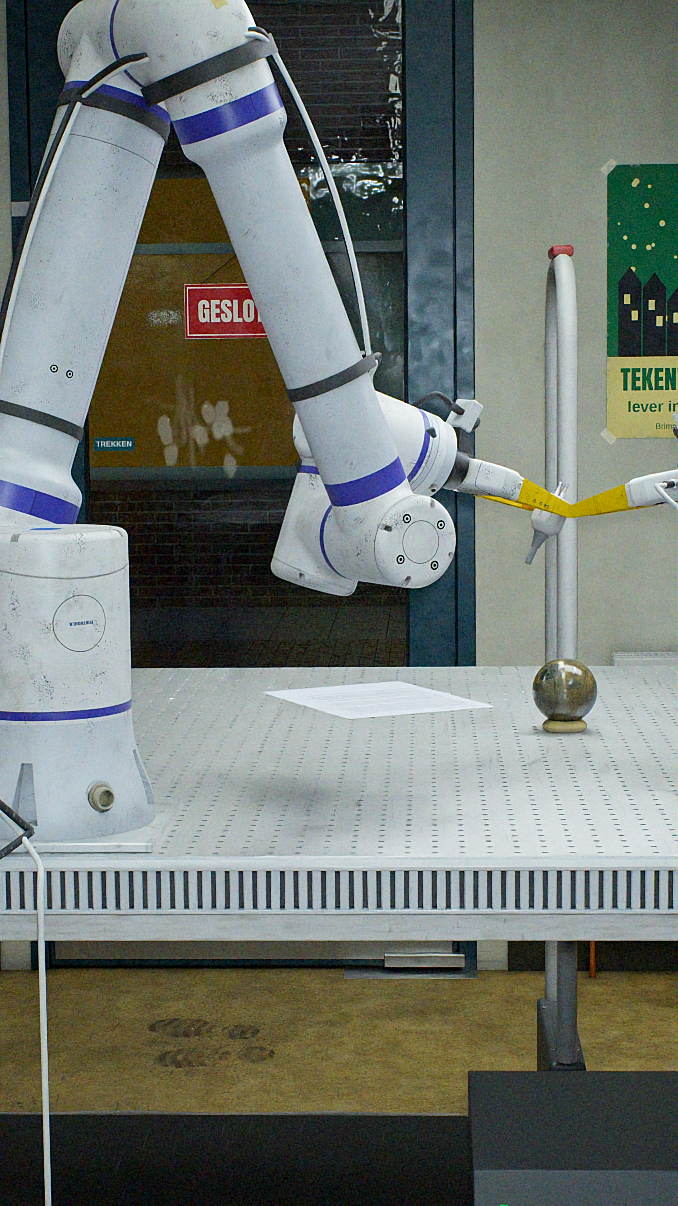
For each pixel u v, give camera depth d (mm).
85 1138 3231
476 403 2554
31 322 2248
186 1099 4122
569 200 4798
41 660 2050
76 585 2051
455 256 4834
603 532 4874
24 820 2027
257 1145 3194
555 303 3675
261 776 2414
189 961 5022
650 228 4796
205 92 2172
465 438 2557
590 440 4853
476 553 4891
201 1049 4427
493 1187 2471
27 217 2239
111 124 2260
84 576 2054
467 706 2900
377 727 2740
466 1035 4501
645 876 1974
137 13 2184
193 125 2192
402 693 3024
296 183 2245
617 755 2522
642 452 4851
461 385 4847
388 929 2028
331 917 2029
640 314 4817
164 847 2060
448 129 4794
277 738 2665
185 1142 3210
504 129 4787
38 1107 4086
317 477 2446
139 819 2100
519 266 4818
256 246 2236
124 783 2090
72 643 2055
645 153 4780
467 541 4885
